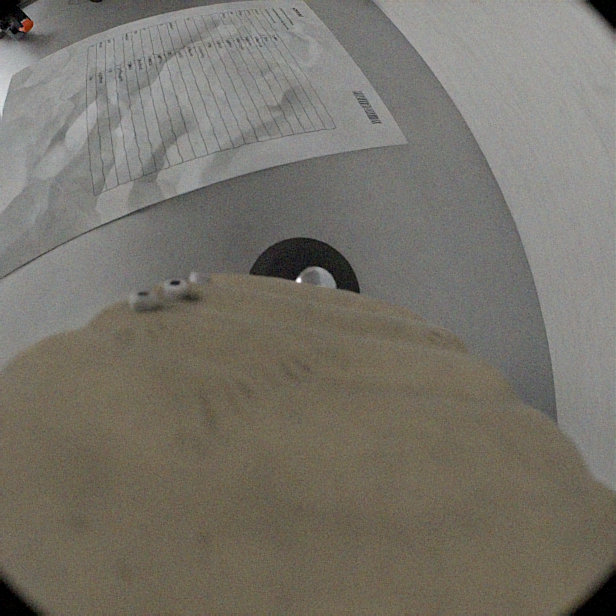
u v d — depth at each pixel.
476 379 0.053
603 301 0.150
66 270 0.127
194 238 0.147
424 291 0.177
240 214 0.155
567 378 0.194
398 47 0.217
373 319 0.080
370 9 0.223
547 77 0.126
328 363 0.051
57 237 0.126
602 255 0.143
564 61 0.105
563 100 0.125
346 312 0.082
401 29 0.227
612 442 0.142
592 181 0.133
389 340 0.070
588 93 0.103
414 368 0.053
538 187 0.181
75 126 0.134
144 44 0.152
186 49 0.160
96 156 0.136
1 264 0.113
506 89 0.166
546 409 0.200
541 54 0.119
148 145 0.146
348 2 0.217
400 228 0.179
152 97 0.150
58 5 0.131
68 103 0.133
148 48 0.153
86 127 0.136
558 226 0.176
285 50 0.180
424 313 0.175
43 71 0.127
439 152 0.201
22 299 0.117
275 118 0.168
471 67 0.184
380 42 0.212
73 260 0.128
